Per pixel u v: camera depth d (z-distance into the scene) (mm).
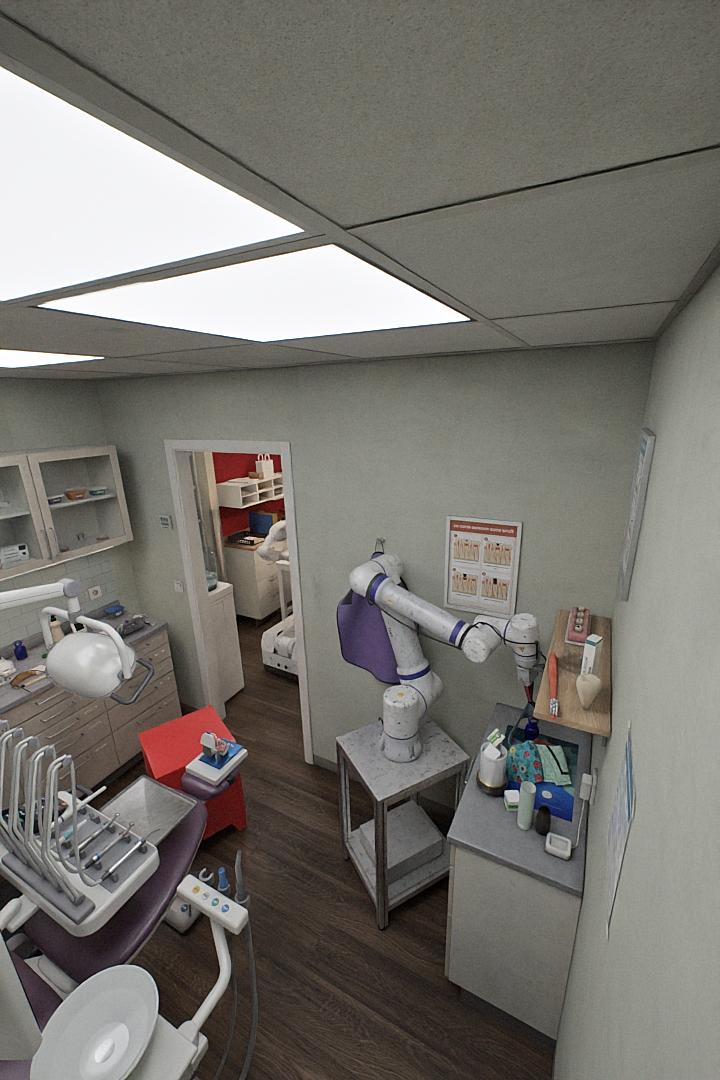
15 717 2284
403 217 454
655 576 830
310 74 258
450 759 2001
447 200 424
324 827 2556
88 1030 1102
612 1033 638
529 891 1470
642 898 568
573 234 522
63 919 1266
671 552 702
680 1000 374
